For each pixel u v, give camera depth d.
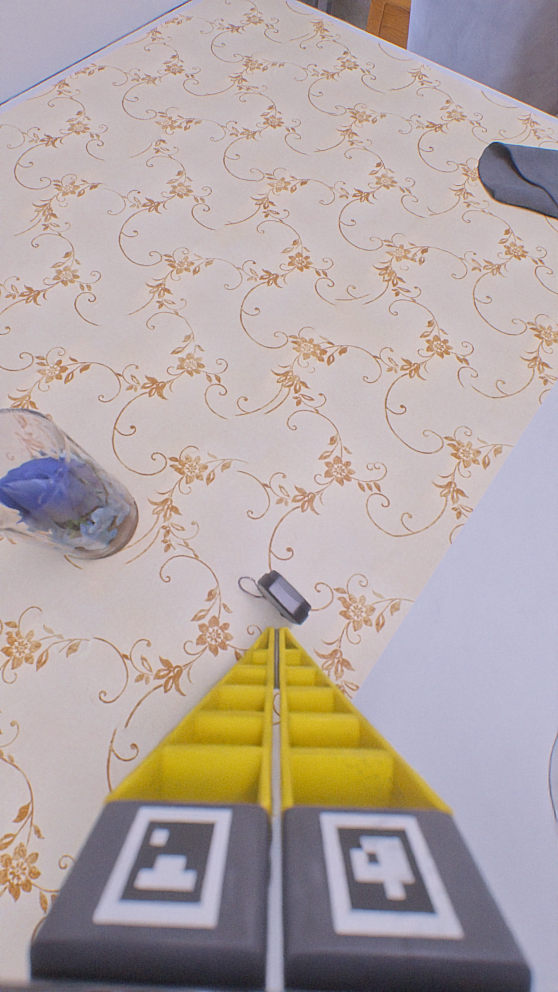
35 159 0.397
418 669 0.249
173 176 0.394
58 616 0.250
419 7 0.896
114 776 0.222
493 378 0.323
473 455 0.298
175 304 0.339
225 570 0.263
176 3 0.506
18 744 0.226
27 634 0.246
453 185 0.403
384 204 0.390
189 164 0.401
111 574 0.260
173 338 0.327
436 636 0.256
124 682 0.239
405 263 0.364
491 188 0.393
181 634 0.249
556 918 0.209
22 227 0.364
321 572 0.265
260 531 0.273
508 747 0.236
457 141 0.427
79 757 0.225
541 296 0.355
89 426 0.297
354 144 0.420
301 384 0.315
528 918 0.209
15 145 0.403
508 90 0.866
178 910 0.053
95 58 0.465
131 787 0.077
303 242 0.369
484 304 0.350
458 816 0.223
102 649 0.245
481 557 0.275
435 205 0.392
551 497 0.292
